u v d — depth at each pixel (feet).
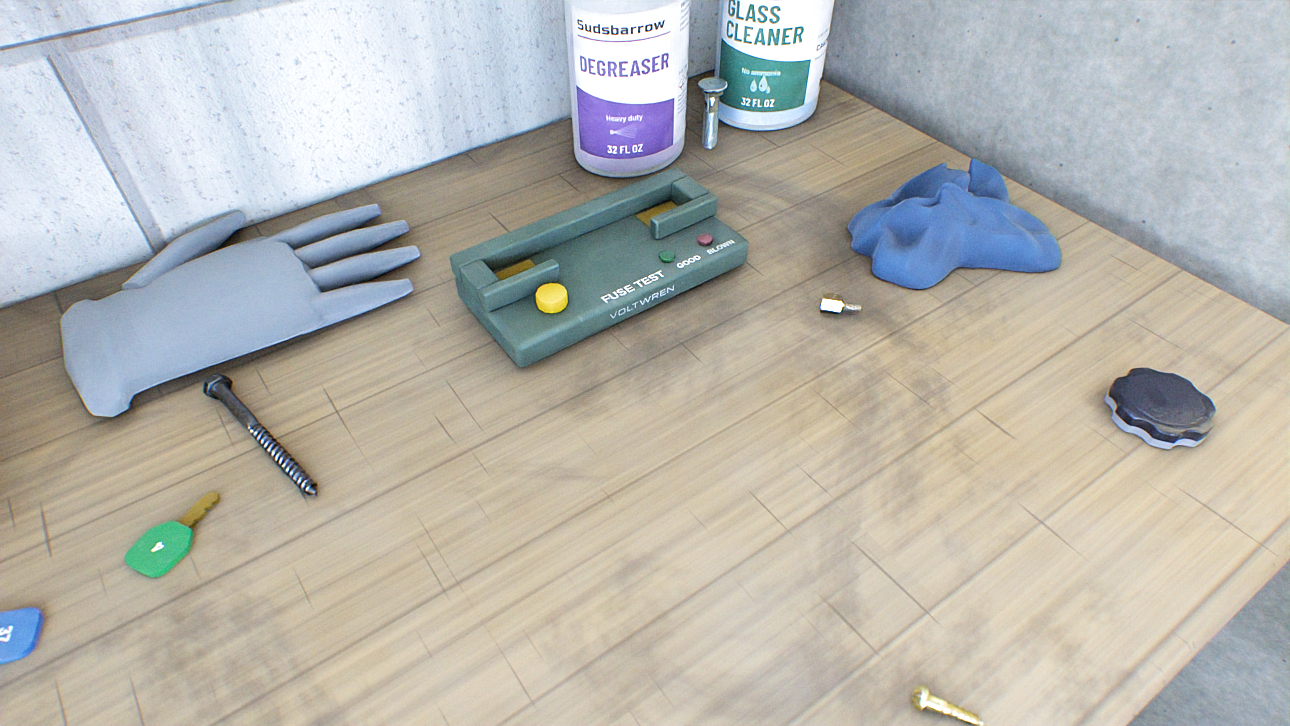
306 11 1.684
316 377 1.512
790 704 1.085
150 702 1.089
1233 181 1.714
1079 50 1.861
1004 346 1.568
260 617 1.174
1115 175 1.913
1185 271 1.873
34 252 1.652
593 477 1.349
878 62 2.341
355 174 1.959
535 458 1.377
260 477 1.350
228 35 1.626
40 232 1.637
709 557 1.242
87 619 1.173
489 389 1.490
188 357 1.477
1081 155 1.960
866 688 1.100
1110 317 1.626
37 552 1.251
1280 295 1.732
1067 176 2.011
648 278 1.602
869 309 1.645
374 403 1.466
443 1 1.838
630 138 1.901
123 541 1.264
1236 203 1.727
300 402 1.468
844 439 1.406
